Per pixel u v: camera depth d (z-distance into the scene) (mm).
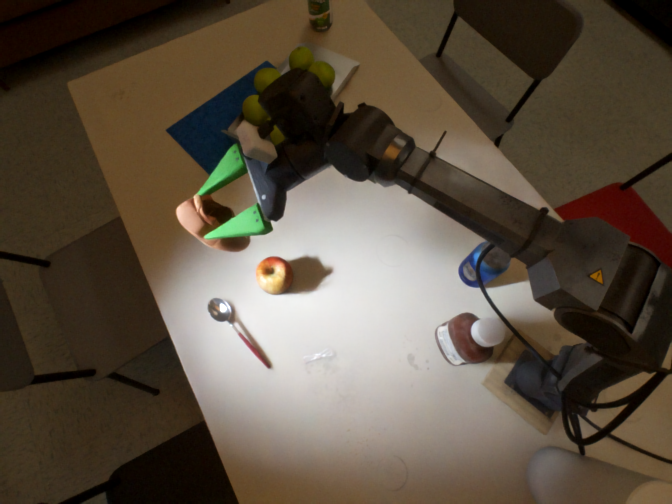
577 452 616
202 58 953
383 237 763
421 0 2104
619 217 1095
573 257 295
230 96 900
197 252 754
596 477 463
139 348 966
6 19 1587
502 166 825
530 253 307
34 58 1961
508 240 311
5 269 1523
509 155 1711
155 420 1309
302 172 414
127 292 1022
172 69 940
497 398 648
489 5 1081
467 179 327
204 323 701
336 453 619
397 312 705
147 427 1301
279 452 620
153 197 802
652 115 1790
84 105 898
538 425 618
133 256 1061
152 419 1310
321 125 362
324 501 594
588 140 1738
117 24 2051
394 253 750
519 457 614
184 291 724
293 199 798
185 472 861
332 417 639
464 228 769
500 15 1069
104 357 958
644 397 317
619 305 287
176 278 734
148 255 753
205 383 661
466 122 871
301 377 663
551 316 700
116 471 864
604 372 394
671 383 655
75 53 1972
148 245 761
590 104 1818
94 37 2015
